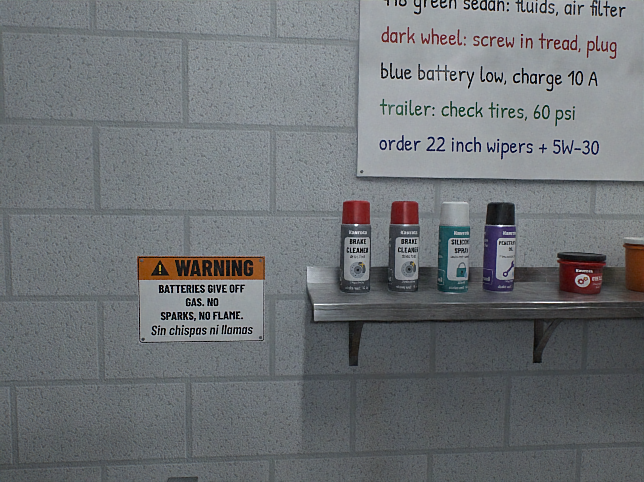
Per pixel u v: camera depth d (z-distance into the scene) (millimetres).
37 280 1103
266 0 1100
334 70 1126
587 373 1243
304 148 1134
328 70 1124
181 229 1123
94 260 1111
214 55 1099
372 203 1158
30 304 1106
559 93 1166
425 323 1193
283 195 1138
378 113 1131
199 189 1119
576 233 1210
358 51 1126
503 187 1184
